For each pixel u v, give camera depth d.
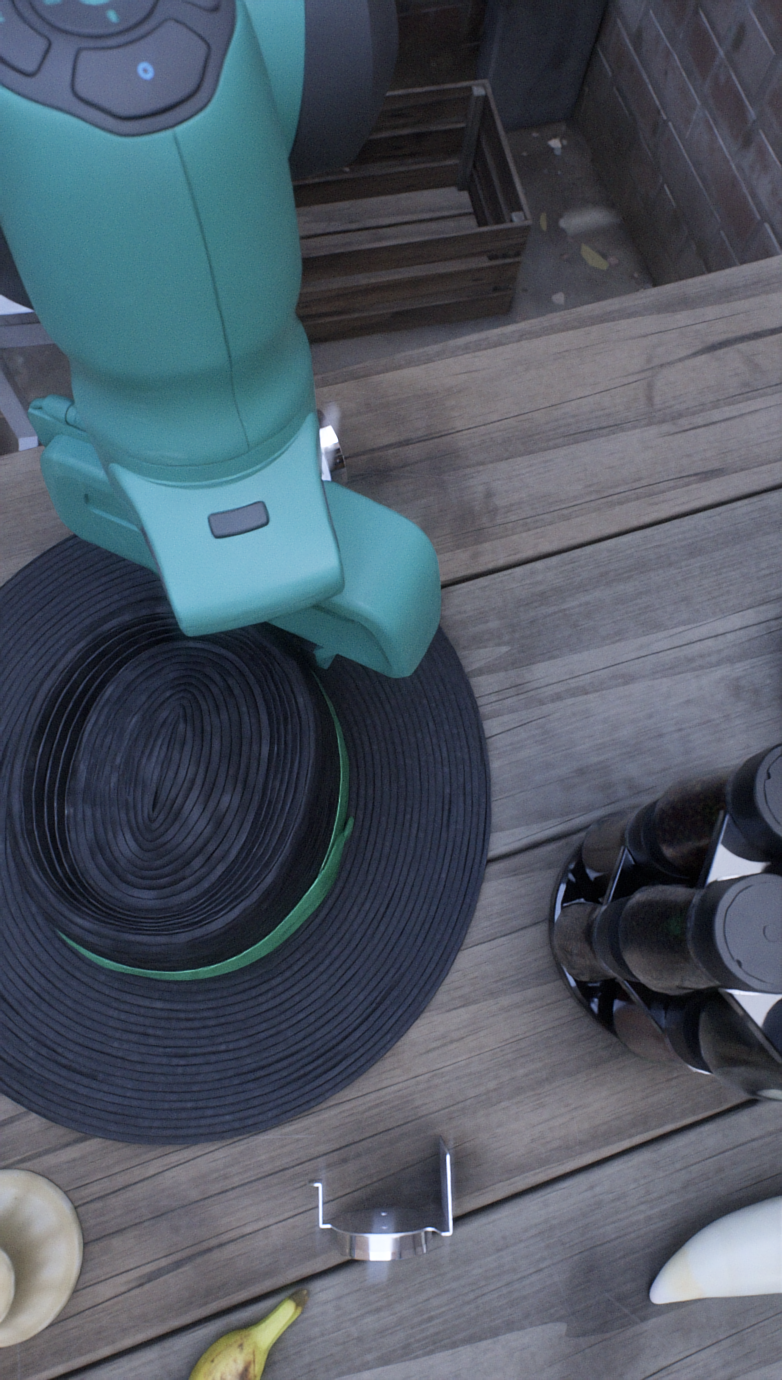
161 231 0.248
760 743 0.593
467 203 1.900
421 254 1.629
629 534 0.627
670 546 0.626
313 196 1.860
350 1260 0.509
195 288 0.265
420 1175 0.515
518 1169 0.518
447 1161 0.466
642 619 0.611
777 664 0.608
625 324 0.671
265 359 0.308
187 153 0.236
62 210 0.242
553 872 0.563
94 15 0.228
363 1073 0.527
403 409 0.642
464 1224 0.510
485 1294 0.501
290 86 0.324
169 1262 0.496
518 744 0.583
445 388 0.648
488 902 0.556
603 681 0.598
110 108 0.226
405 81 1.844
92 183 0.235
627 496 0.635
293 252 0.290
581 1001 0.529
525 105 1.912
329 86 0.329
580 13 1.748
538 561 0.618
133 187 0.237
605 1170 0.521
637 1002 0.451
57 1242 0.483
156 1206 0.503
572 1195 0.516
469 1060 0.532
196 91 0.233
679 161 1.686
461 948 0.548
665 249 1.814
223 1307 0.492
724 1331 0.503
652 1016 0.447
